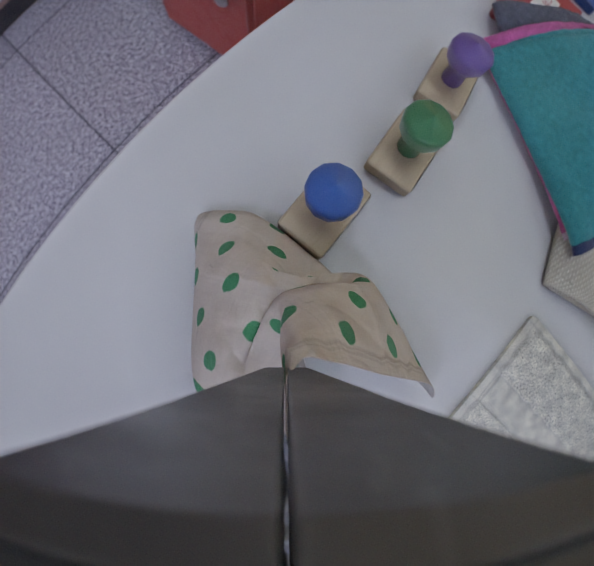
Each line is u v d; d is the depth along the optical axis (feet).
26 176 3.179
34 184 3.180
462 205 0.803
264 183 0.787
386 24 0.817
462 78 0.717
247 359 0.578
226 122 0.789
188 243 0.776
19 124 3.195
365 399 0.205
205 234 0.716
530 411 0.777
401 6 0.822
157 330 0.765
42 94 3.218
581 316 0.807
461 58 0.633
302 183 0.790
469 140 0.811
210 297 0.625
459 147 0.809
